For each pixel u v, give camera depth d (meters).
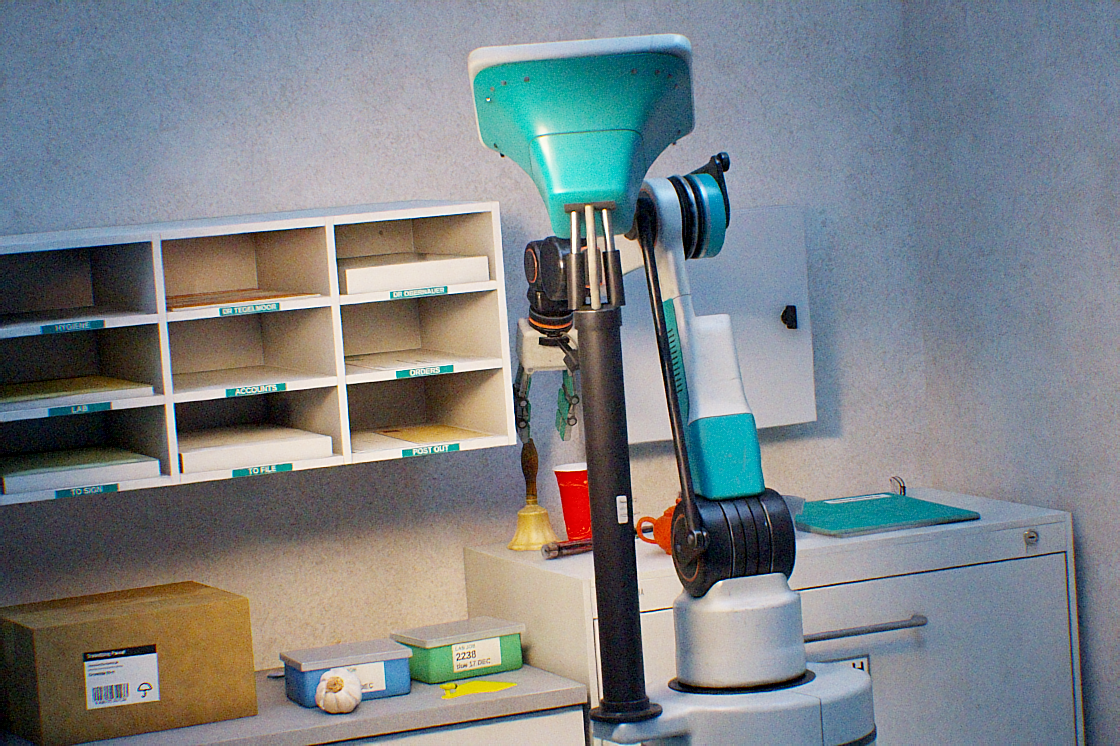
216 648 4.464
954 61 5.091
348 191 4.868
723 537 4.113
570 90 3.977
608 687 4.036
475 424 4.746
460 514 4.968
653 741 4.118
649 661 4.607
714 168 4.260
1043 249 4.913
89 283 4.707
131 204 4.738
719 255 5.019
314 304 4.513
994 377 5.079
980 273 5.085
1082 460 4.874
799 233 5.071
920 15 5.171
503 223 4.969
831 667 4.242
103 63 4.710
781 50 5.139
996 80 4.985
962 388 5.170
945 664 4.798
